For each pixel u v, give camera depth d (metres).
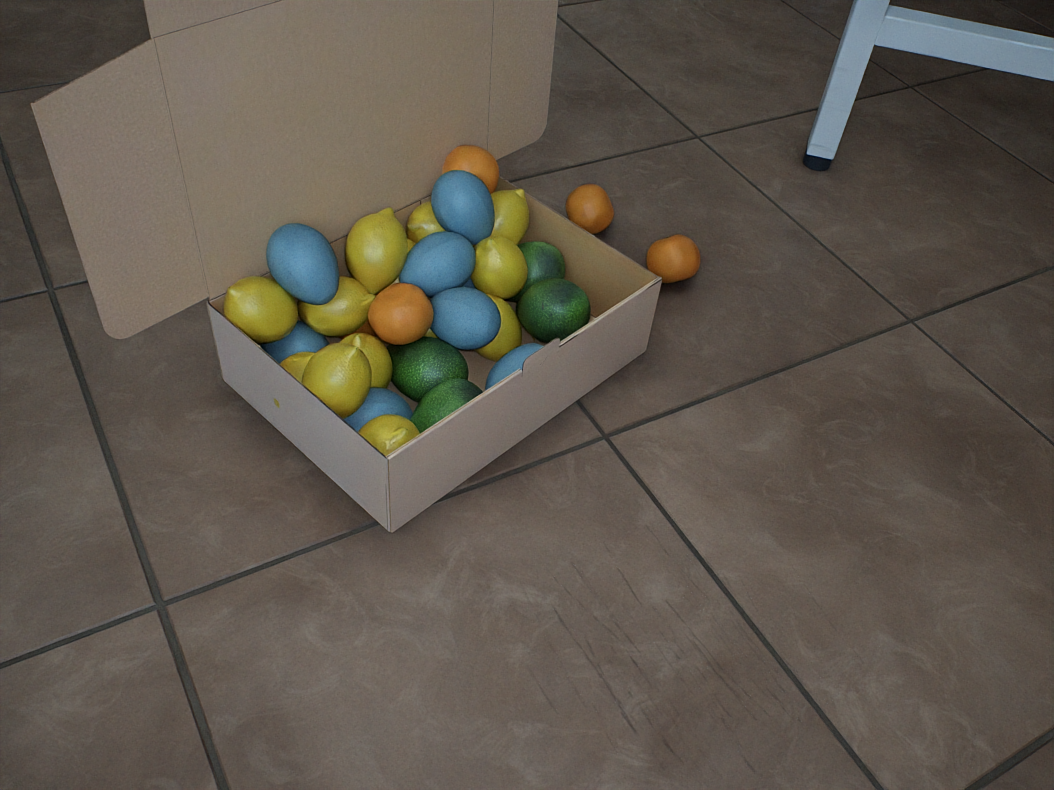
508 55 0.979
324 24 0.790
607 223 1.129
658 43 1.525
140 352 0.944
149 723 0.691
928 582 0.849
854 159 1.339
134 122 0.711
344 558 0.804
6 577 0.760
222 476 0.850
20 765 0.662
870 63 1.553
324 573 0.792
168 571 0.778
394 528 0.823
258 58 0.761
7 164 1.135
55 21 1.377
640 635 0.782
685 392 0.984
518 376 0.838
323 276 0.852
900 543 0.876
